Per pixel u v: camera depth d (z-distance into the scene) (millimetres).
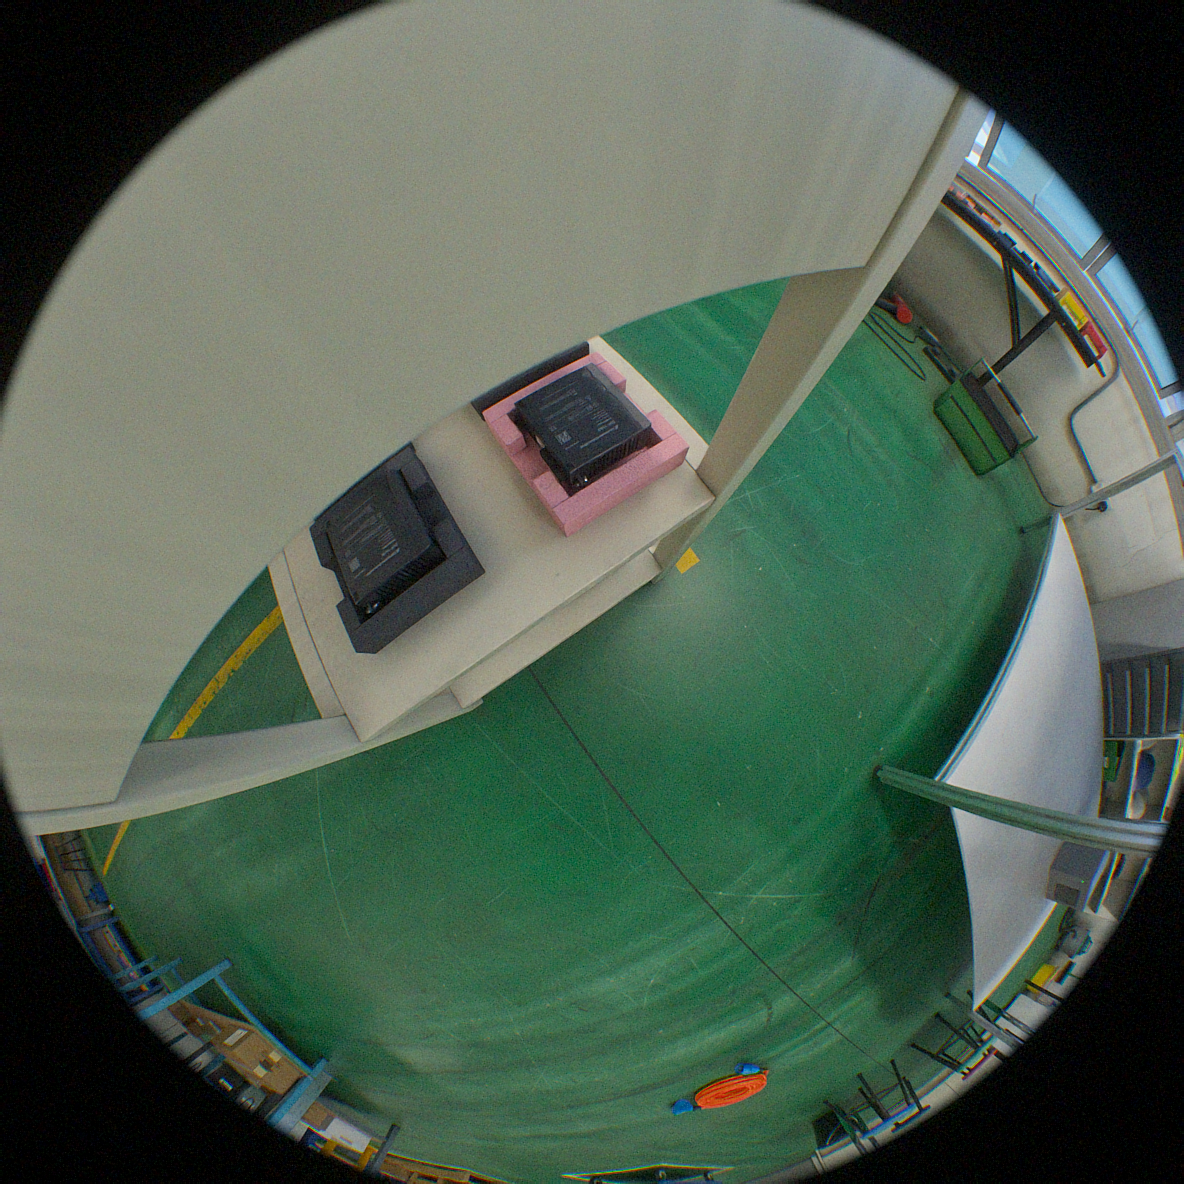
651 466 296
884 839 609
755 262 66
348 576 269
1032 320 422
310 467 52
